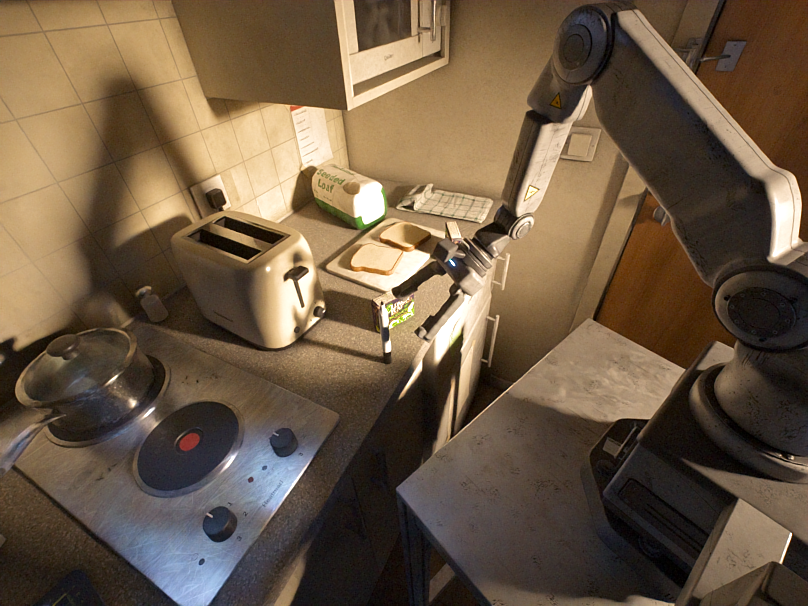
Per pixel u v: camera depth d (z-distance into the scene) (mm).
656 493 403
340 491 553
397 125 1193
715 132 314
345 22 617
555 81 418
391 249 943
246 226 738
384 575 1204
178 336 773
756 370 333
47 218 639
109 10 638
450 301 587
